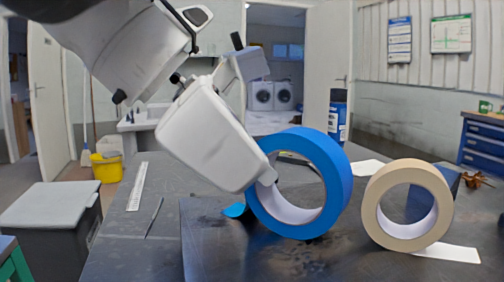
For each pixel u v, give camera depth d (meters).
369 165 0.743
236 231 0.282
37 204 0.811
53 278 0.755
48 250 0.727
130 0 0.182
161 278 0.306
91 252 0.338
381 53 3.441
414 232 0.230
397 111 3.214
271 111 7.706
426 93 2.718
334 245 0.252
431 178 0.206
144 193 0.553
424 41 2.677
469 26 2.024
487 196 0.325
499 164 1.348
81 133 3.111
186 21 0.234
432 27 2.486
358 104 4.025
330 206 0.235
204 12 0.257
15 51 5.233
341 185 0.225
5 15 2.416
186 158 0.171
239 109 3.645
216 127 0.169
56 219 0.735
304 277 0.209
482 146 1.483
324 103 3.441
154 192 0.561
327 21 3.175
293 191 0.385
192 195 0.535
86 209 0.871
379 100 3.543
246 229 0.286
